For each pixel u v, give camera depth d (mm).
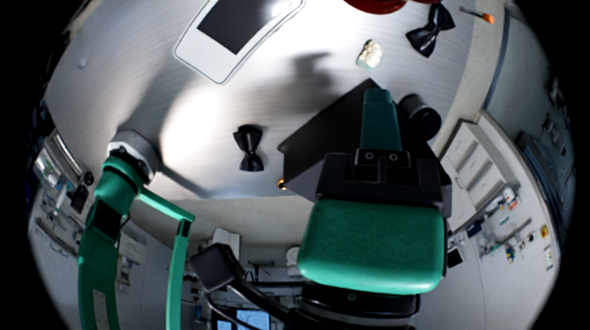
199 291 3385
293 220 2679
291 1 152
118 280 1783
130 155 296
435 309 1698
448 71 231
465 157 1214
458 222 1335
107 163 235
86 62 110
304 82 276
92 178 380
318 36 214
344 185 62
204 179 454
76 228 1013
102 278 135
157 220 2691
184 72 231
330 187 63
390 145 78
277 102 304
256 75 260
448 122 1346
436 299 1762
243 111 312
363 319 51
